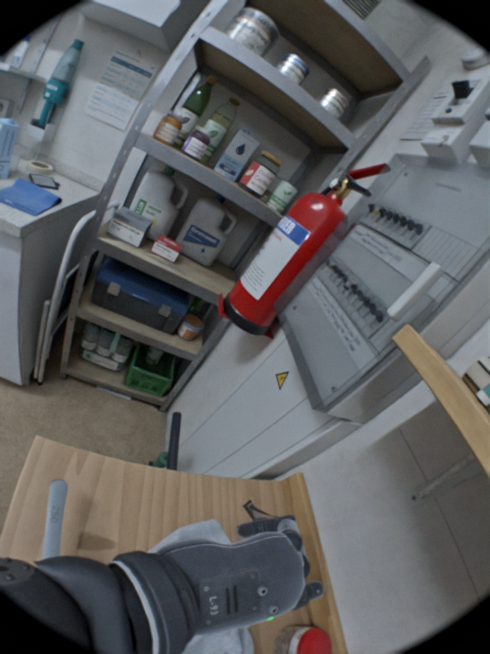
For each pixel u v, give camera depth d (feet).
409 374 0.916
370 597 0.651
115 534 0.712
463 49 1.083
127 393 3.880
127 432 3.583
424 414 0.917
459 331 0.802
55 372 3.470
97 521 0.711
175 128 1.916
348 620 0.640
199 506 1.011
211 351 3.568
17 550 0.450
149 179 2.512
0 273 1.703
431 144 0.891
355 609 0.657
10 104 1.732
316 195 1.587
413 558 0.632
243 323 2.015
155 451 3.631
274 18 1.701
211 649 0.427
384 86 1.937
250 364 2.458
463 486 0.638
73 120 2.205
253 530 0.593
